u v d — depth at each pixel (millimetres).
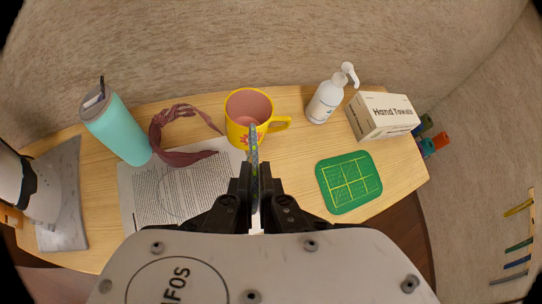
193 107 364
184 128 361
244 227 86
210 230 60
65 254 137
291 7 268
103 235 213
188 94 399
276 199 88
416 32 360
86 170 252
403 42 399
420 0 250
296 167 380
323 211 350
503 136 505
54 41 91
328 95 352
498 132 546
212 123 367
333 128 450
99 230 213
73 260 144
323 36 350
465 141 840
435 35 369
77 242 166
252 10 257
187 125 365
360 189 388
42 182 131
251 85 445
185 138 352
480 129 700
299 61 410
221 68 363
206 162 341
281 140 401
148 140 299
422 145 800
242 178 97
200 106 393
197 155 328
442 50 446
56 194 171
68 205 190
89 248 183
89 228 204
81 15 104
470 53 469
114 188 263
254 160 120
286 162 380
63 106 213
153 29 217
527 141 288
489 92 571
